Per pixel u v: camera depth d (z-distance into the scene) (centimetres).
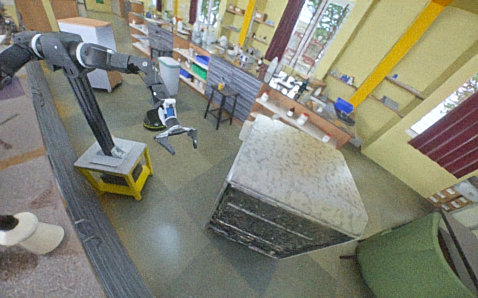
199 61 268.1
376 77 276.6
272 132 90.8
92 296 28.8
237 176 64.2
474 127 204.2
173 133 54.9
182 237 116.0
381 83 309.3
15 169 39.8
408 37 221.0
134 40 396.4
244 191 69.3
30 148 45.9
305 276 121.1
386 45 275.9
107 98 207.2
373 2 243.7
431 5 185.0
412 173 298.5
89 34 159.4
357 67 325.7
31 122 52.7
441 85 218.0
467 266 91.4
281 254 114.0
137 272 85.0
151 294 80.2
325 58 320.1
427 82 257.4
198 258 109.2
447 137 231.4
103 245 60.2
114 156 96.2
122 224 108.8
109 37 197.2
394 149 305.3
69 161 89.5
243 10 401.3
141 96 236.0
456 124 220.1
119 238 101.2
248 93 223.3
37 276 27.5
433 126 243.0
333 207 63.5
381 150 323.1
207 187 155.5
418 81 266.3
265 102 219.5
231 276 107.1
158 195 133.7
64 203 39.6
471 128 207.6
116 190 112.9
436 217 86.1
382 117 334.2
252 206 75.6
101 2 665.1
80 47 48.5
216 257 113.2
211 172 170.9
